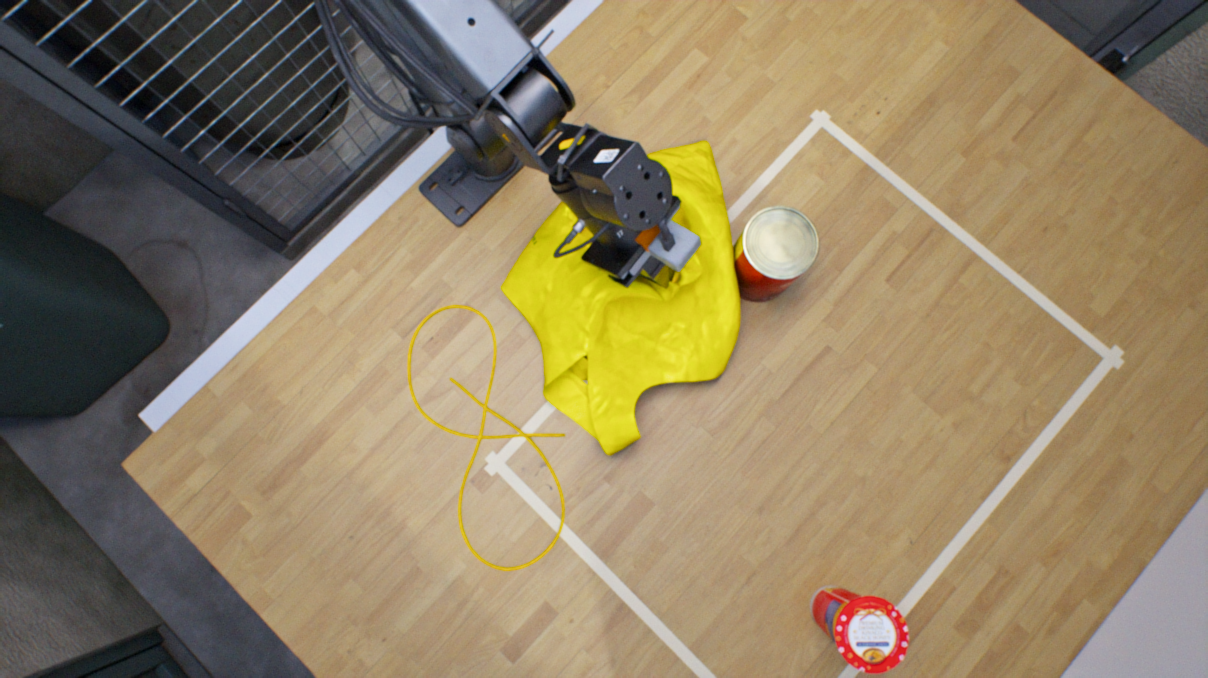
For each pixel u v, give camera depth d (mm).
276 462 776
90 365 1420
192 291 1589
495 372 792
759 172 832
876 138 838
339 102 1551
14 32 796
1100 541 754
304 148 1552
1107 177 826
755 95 849
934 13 866
